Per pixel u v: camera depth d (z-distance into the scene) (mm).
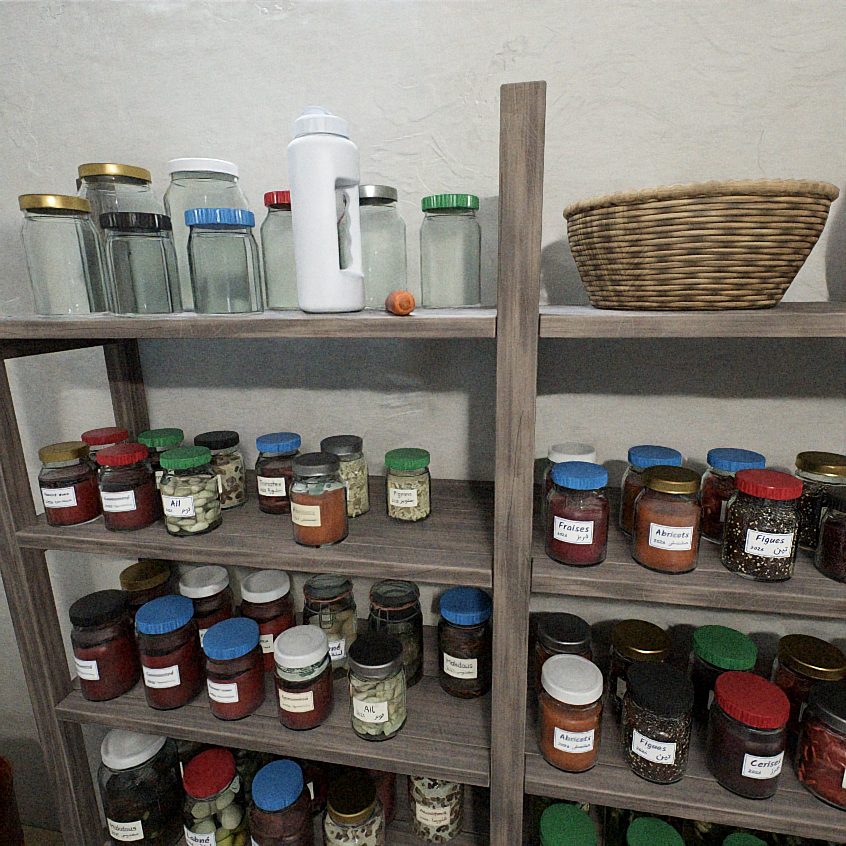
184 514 739
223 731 802
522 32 793
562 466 668
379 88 848
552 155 825
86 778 926
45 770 1398
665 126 787
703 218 533
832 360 820
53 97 953
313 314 681
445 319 586
